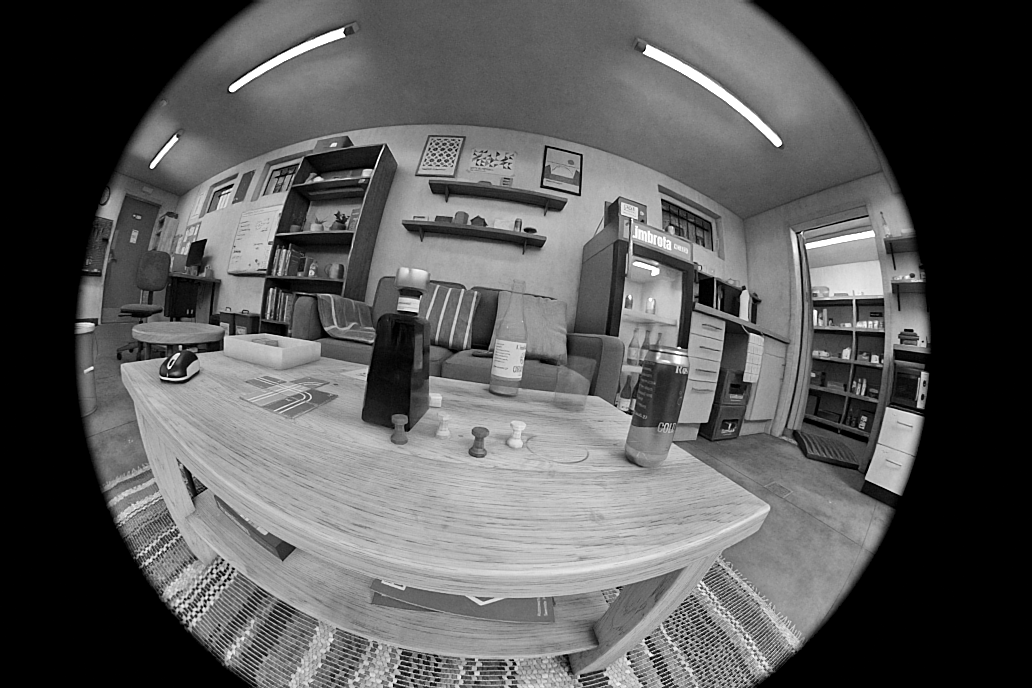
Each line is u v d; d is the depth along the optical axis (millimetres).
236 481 90
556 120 1453
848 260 968
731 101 583
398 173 1629
